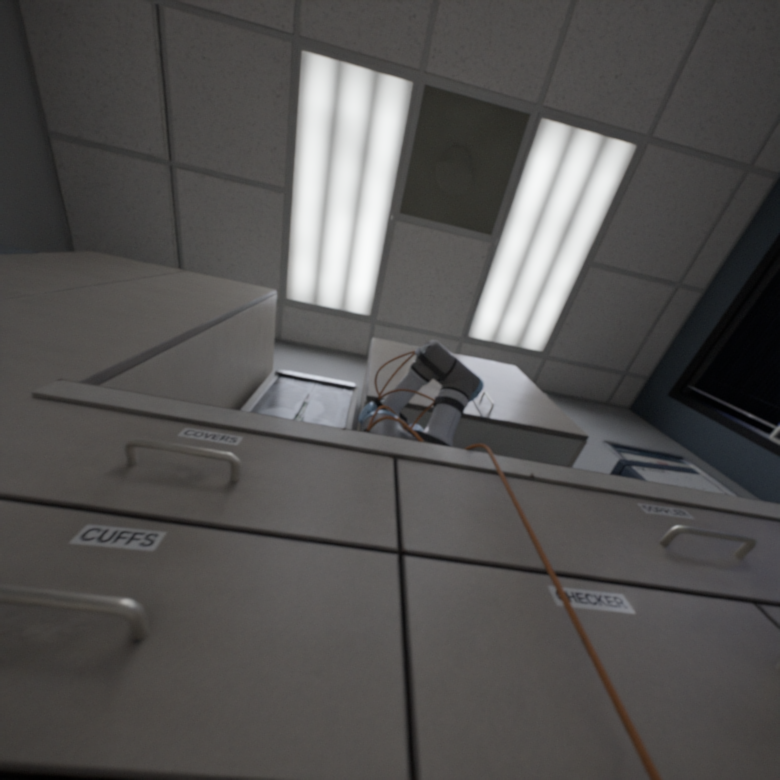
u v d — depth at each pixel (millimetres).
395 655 211
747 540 355
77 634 187
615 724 202
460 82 1501
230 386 1080
